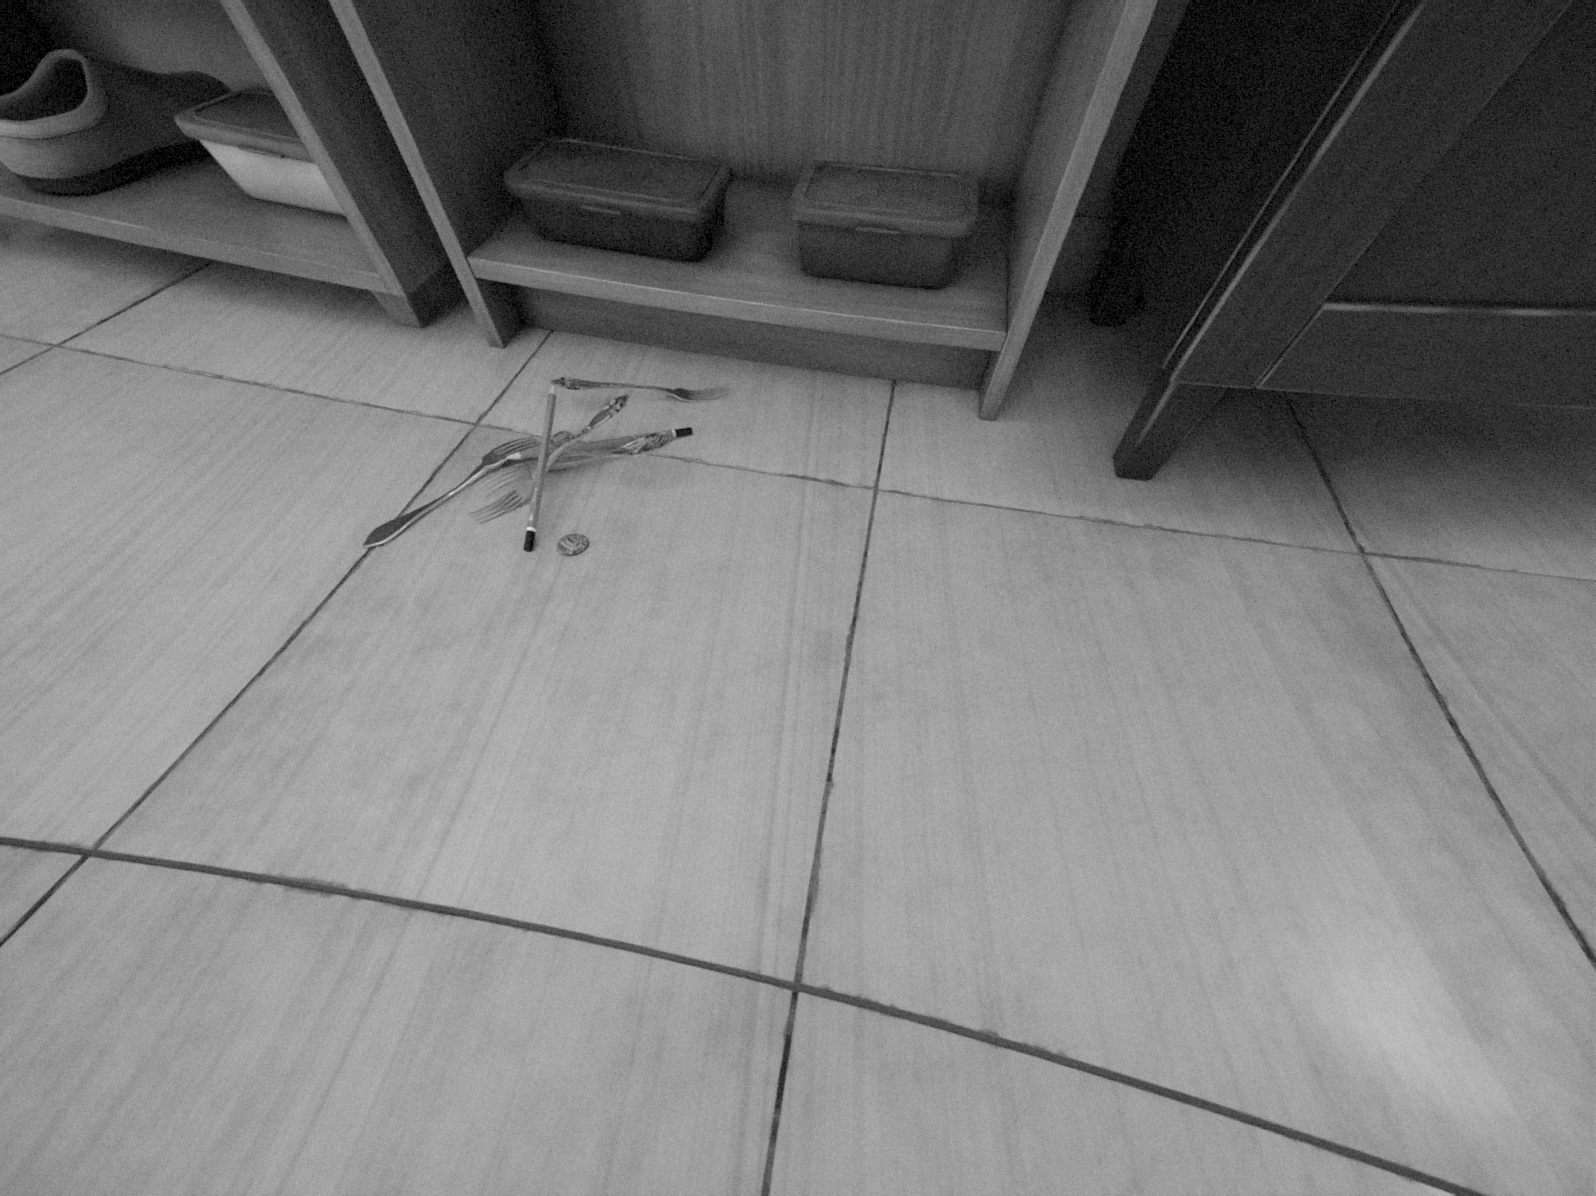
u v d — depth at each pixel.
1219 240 0.400
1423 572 0.491
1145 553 0.499
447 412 0.585
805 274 0.584
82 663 0.419
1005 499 0.535
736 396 0.616
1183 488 0.546
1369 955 0.335
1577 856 0.370
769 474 0.548
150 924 0.331
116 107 0.649
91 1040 0.305
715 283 0.569
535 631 0.440
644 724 0.398
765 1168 0.278
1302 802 0.380
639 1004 0.309
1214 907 0.344
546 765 0.380
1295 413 0.611
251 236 0.617
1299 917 0.343
